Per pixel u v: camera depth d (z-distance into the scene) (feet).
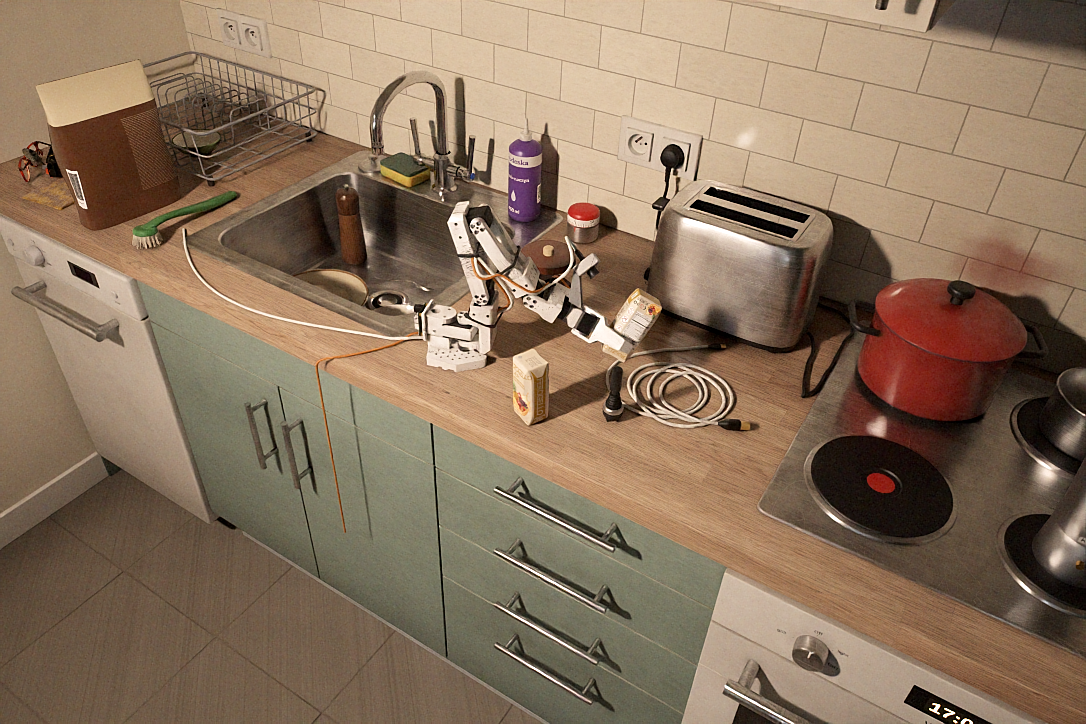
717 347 4.257
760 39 4.149
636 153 4.846
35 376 6.487
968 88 3.760
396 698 5.838
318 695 5.836
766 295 4.075
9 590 6.426
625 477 3.537
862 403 3.953
